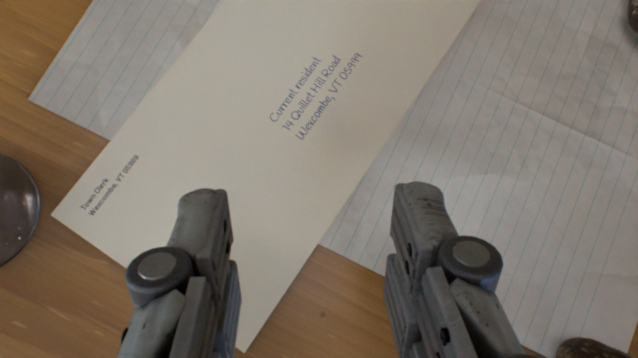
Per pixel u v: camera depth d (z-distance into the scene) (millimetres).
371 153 225
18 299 208
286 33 236
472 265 110
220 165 221
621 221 226
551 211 226
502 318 105
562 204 227
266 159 223
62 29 234
